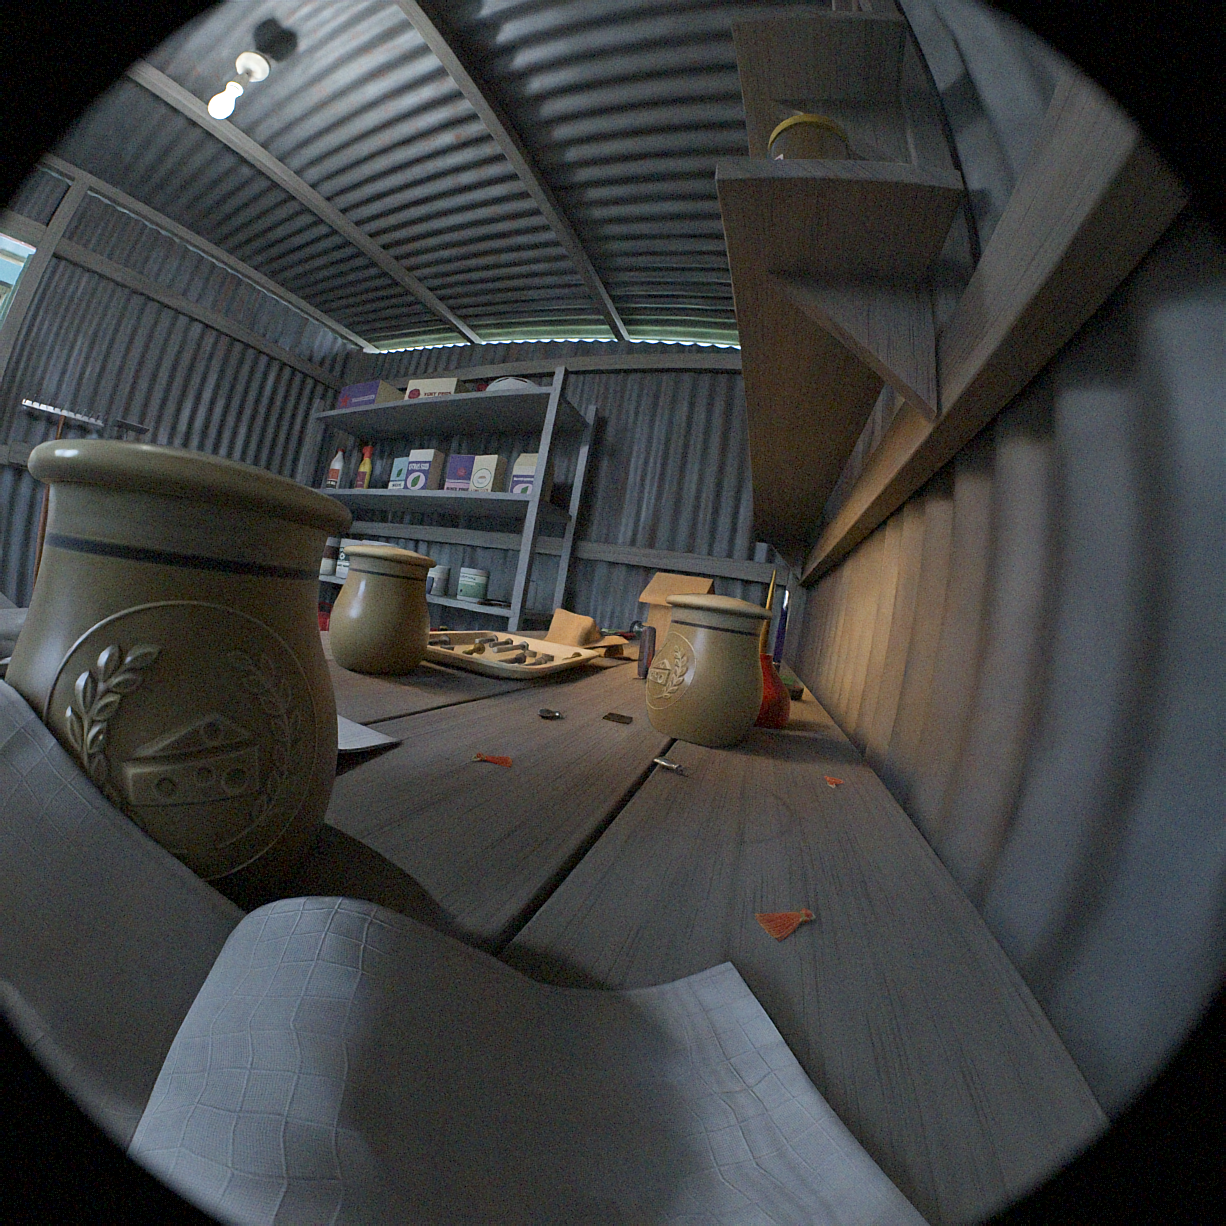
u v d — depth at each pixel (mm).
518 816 164
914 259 238
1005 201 194
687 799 206
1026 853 150
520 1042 59
